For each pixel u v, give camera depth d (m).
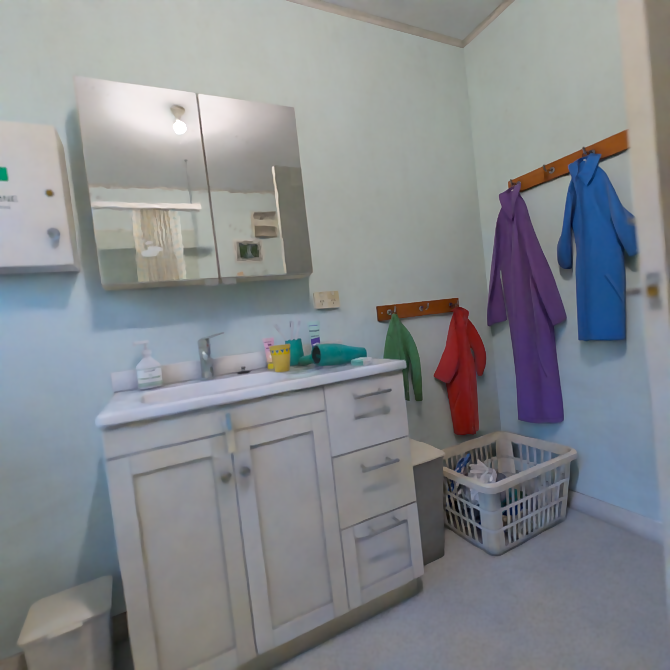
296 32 1.618
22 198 1.099
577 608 1.215
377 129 1.786
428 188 1.910
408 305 1.826
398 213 1.829
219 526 1.026
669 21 0.692
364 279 1.742
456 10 1.791
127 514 0.926
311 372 1.231
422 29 1.883
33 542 1.205
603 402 1.602
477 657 1.087
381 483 1.239
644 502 1.507
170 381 1.370
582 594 1.269
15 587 1.183
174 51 1.408
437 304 1.902
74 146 1.269
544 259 1.679
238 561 1.038
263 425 1.074
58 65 1.254
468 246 2.020
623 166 1.436
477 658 1.084
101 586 1.173
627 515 1.559
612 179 1.474
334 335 1.672
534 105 1.717
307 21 1.641
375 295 1.766
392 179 1.817
